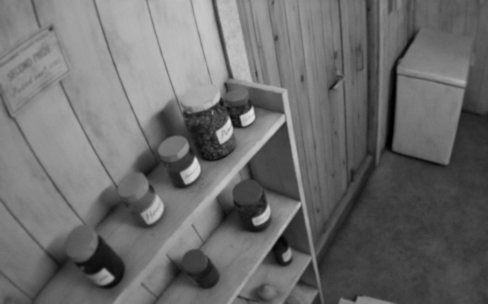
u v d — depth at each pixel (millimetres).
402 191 2435
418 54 2394
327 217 2059
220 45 804
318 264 1994
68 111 461
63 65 425
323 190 1872
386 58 2262
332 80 1623
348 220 2277
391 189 2464
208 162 687
